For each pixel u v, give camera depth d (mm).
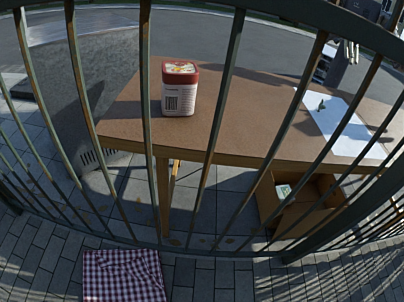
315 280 751
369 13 1022
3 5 169
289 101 700
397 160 373
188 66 495
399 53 186
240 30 208
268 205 1000
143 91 264
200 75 762
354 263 803
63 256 706
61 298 543
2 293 437
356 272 755
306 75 236
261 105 643
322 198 432
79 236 815
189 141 465
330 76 1488
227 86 254
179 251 738
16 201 717
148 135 318
